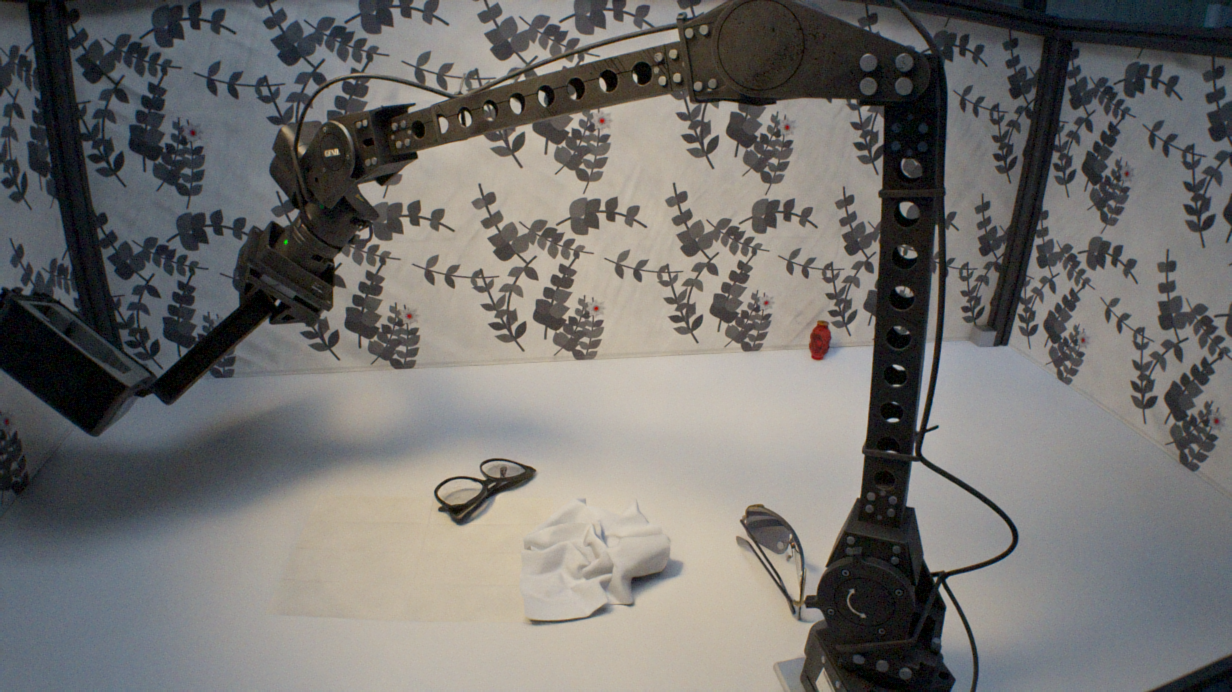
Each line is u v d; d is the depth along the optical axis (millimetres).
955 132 1190
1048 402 1146
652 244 1168
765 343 1297
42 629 578
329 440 954
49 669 536
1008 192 1266
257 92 937
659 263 1186
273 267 654
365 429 987
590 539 748
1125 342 1072
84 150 906
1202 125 874
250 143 966
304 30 916
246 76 924
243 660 590
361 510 815
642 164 1107
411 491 858
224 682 563
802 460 960
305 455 916
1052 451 993
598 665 624
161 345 1061
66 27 822
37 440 825
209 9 871
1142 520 826
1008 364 1292
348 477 876
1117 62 1020
